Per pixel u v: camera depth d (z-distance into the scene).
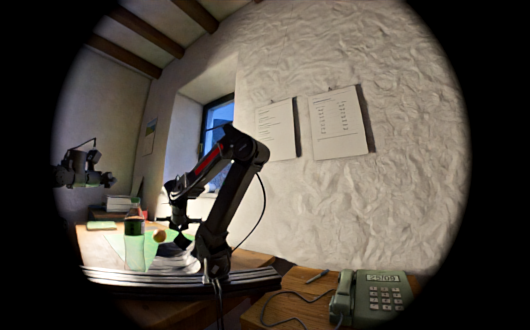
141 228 0.433
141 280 0.316
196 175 0.448
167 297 0.303
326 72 0.703
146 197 1.456
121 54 1.462
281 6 0.955
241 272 0.425
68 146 1.202
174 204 0.474
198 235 0.383
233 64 1.205
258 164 0.408
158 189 1.329
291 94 0.784
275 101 0.827
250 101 0.919
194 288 0.327
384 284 0.314
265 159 0.403
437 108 0.436
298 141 0.720
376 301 0.266
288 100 0.775
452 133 0.399
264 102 0.864
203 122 1.743
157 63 1.814
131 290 0.281
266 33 0.971
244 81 0.982
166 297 0.302
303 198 0.660
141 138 1.826
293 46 0.833
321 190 0.628
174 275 0.372
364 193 0.540
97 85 1.469
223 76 1.342
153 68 1.819
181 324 0.312
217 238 0.400
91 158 0.433
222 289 0.345
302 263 0.602
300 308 0.334
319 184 0.637
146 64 1.734
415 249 0.407
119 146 1.681
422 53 0.478
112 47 1.365
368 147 0.560
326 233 0.582
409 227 0.434
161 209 1.250
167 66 1.854
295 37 0.837
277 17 0.950
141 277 0.329
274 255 0.658
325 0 0.772
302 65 0.781
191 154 1.602
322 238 0.585
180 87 1.474
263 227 0.730
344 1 0.704
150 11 1.139
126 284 0.283
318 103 0.690
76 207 1.202
